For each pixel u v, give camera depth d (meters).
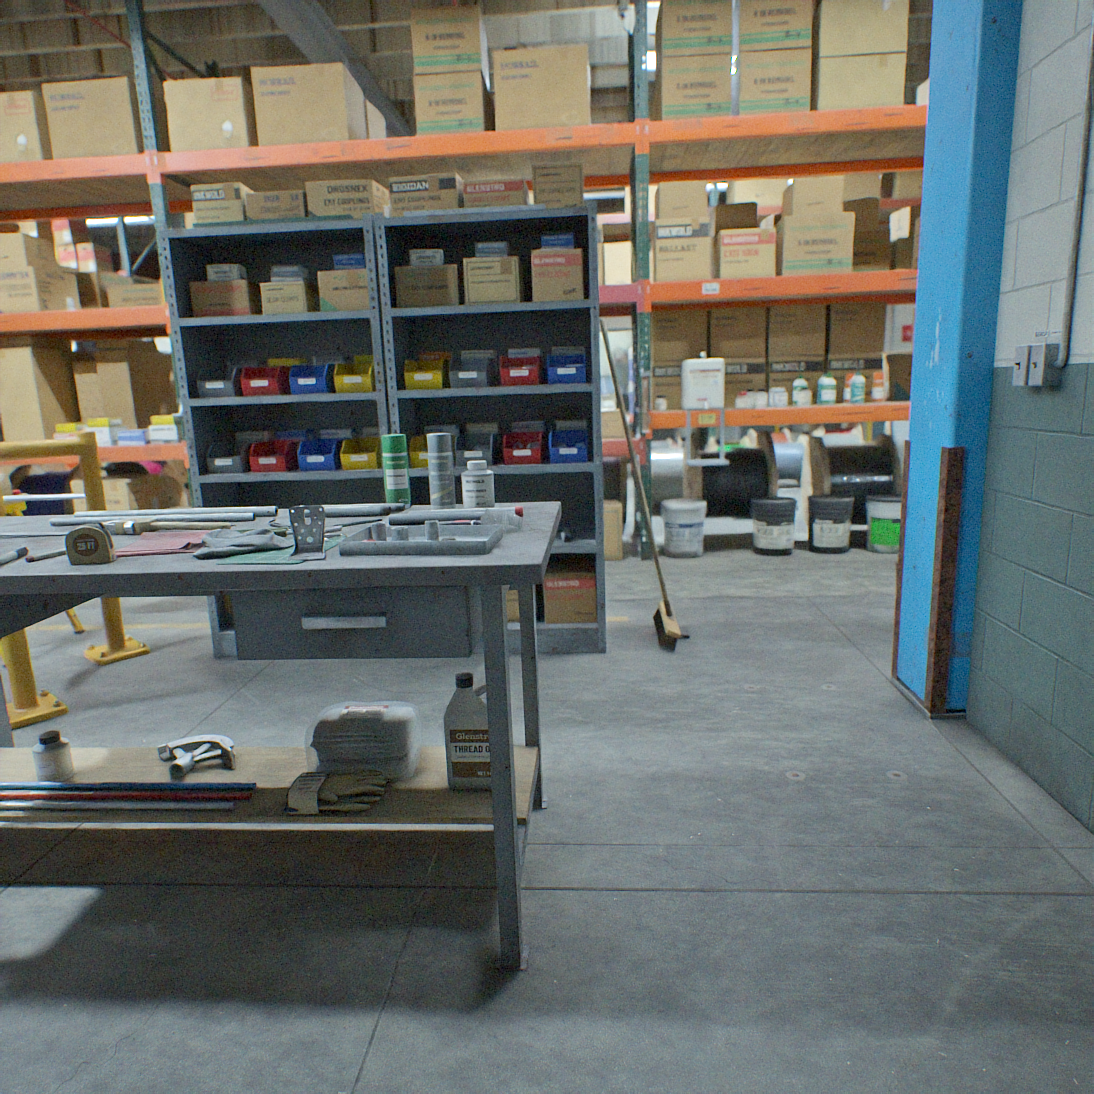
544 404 3.735
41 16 6.691
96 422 5.383
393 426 3.353
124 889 1.931
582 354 3.560
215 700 3.121
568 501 3.825
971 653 2.643
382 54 7.700
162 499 6.158
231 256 3.694
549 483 3.813
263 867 1.999
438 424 3.791
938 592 2.611
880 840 2.014
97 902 1.884
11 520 2.171
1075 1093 1.292
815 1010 1.482
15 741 2.810
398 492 2.087
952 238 2.455
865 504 5.589
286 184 5.636
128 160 4.960
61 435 5.403
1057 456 2.121
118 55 7.831
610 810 2.204
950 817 2.105
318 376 3.630
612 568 5.101
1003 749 2.445
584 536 3.608
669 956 1.635
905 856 1.943
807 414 4.992
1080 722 2.045
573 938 1.699
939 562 2.596
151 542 1.715
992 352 2.445
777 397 5.121
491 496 2.039
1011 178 2.323
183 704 3.093
